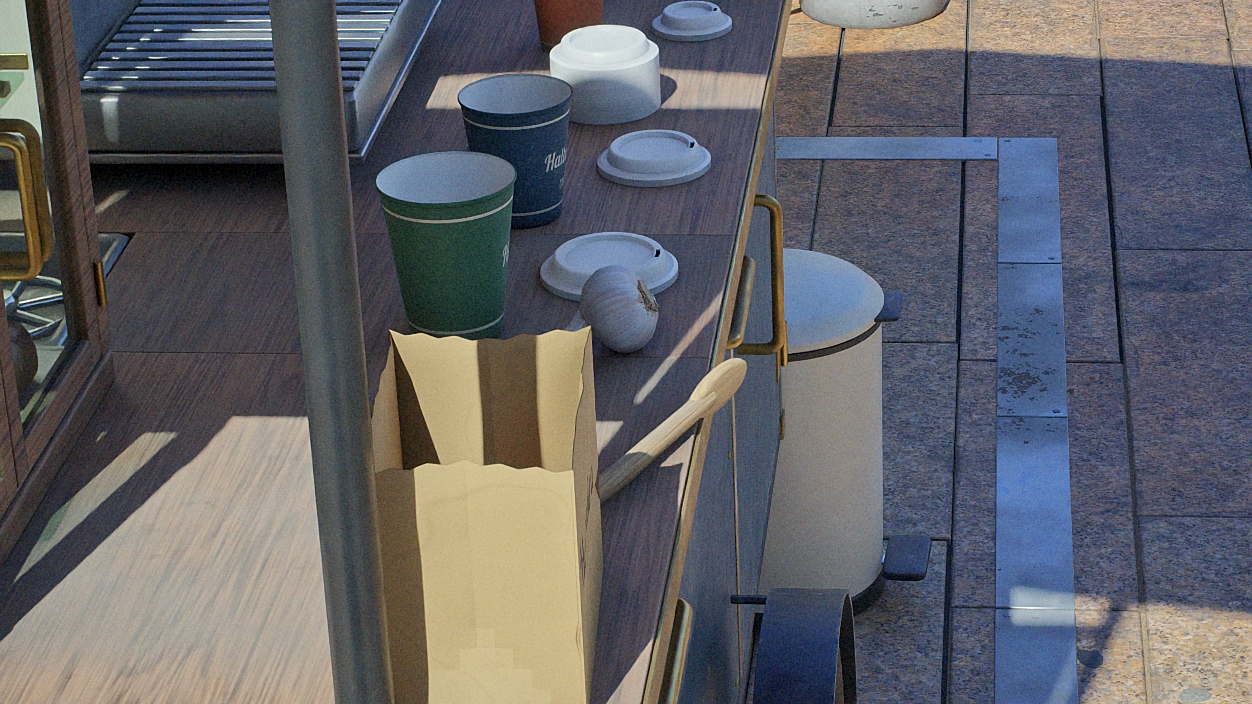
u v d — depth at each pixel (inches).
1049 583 139.45
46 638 66.64
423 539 61.03
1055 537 143.29
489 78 86.77
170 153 89.04
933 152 187.44
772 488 123.10
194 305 82.31
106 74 89.77
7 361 69.68
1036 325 164.41
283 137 55.63
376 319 81.00
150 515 71.58
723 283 82.17
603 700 63.40
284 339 80.11
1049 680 131.96
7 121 67.05
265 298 82.53
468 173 79.86
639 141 90.38
